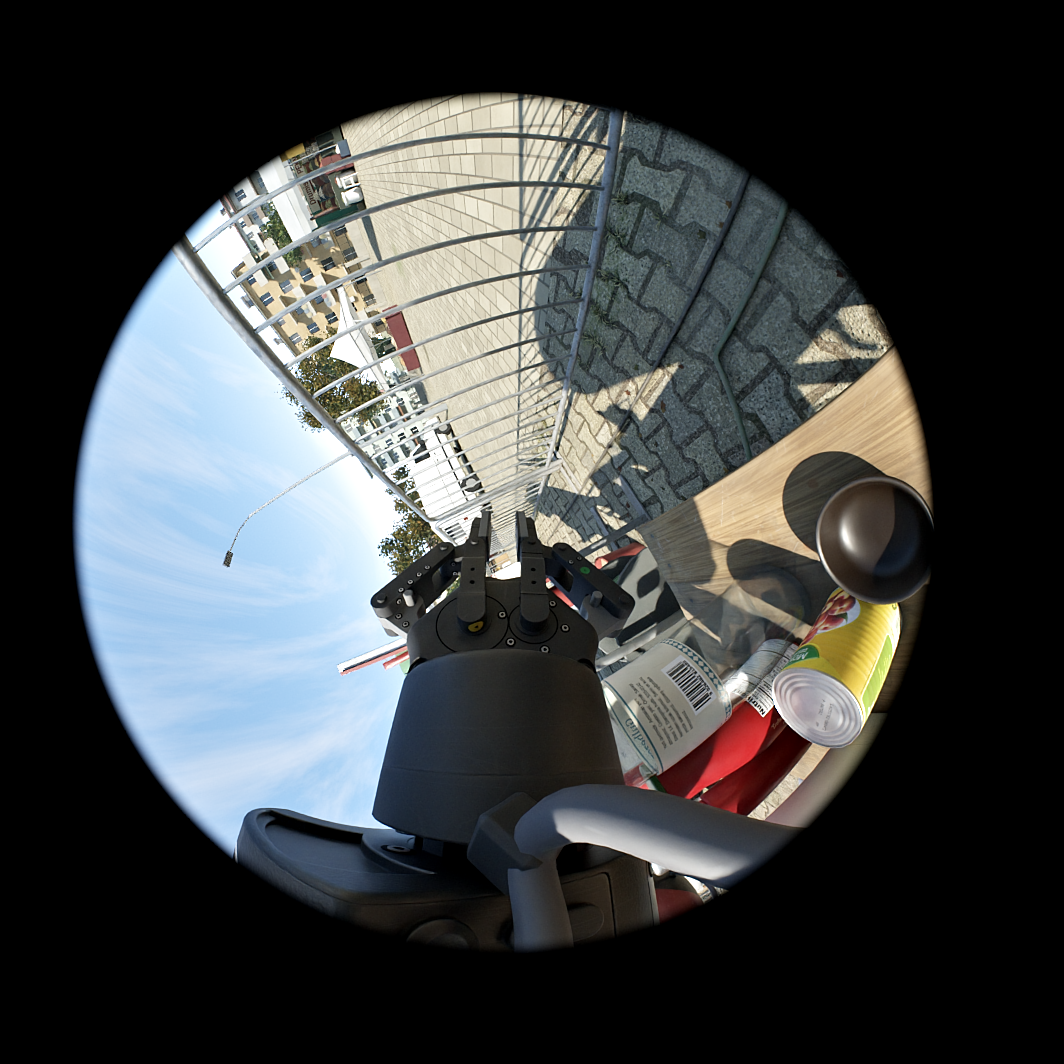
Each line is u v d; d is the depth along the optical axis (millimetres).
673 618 440
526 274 495
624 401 909
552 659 62
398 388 669
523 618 92
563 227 391
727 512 203
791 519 137
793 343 271
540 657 61
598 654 3410
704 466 691
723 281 329
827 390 249
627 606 103
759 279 252
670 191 248
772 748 125
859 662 50
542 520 3123
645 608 482
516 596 111
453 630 95
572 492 1859
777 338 300
